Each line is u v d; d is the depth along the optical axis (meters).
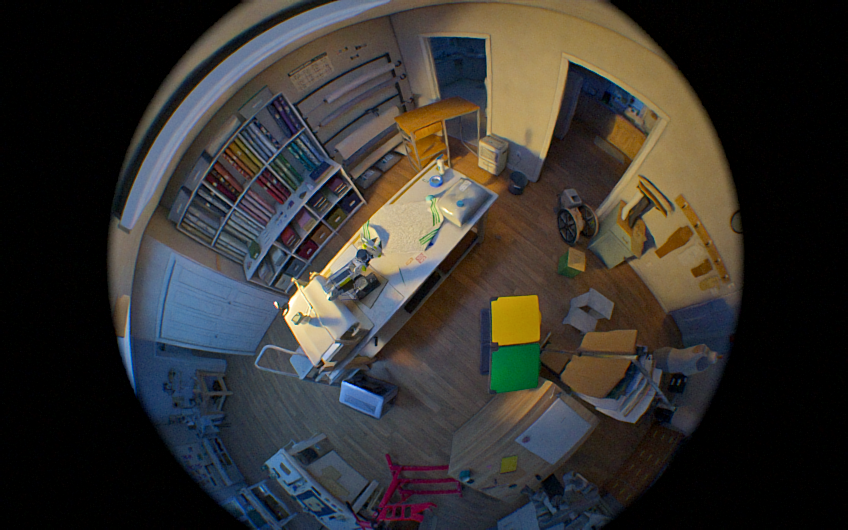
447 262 2.144
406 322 2.298
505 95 1.709
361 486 1.328
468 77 4.247
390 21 1.216
